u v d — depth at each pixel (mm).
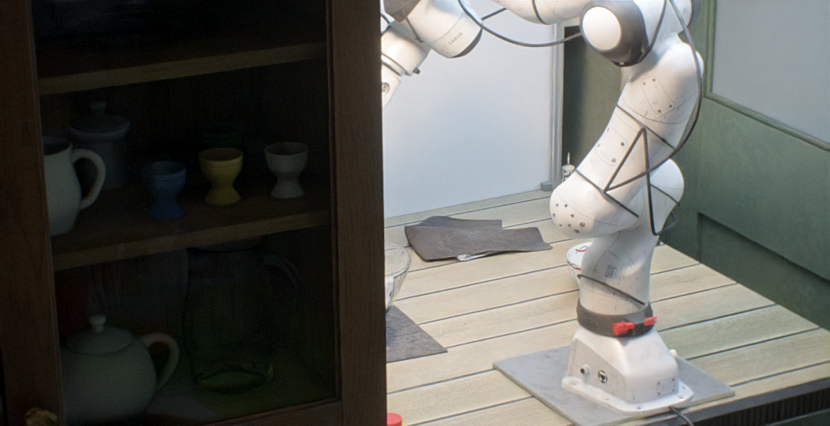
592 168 3091
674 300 3621
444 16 3240
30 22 1889
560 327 3509
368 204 2115
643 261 3179
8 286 1963
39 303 1984
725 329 3494
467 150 4084
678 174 3204
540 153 4173
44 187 1950
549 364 3337
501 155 4128
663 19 2980
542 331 3493
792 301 3883
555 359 3356
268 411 2151
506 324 3523
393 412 3191
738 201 3971
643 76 3002
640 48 2959
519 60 4073
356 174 2096
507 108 4097
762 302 3608
